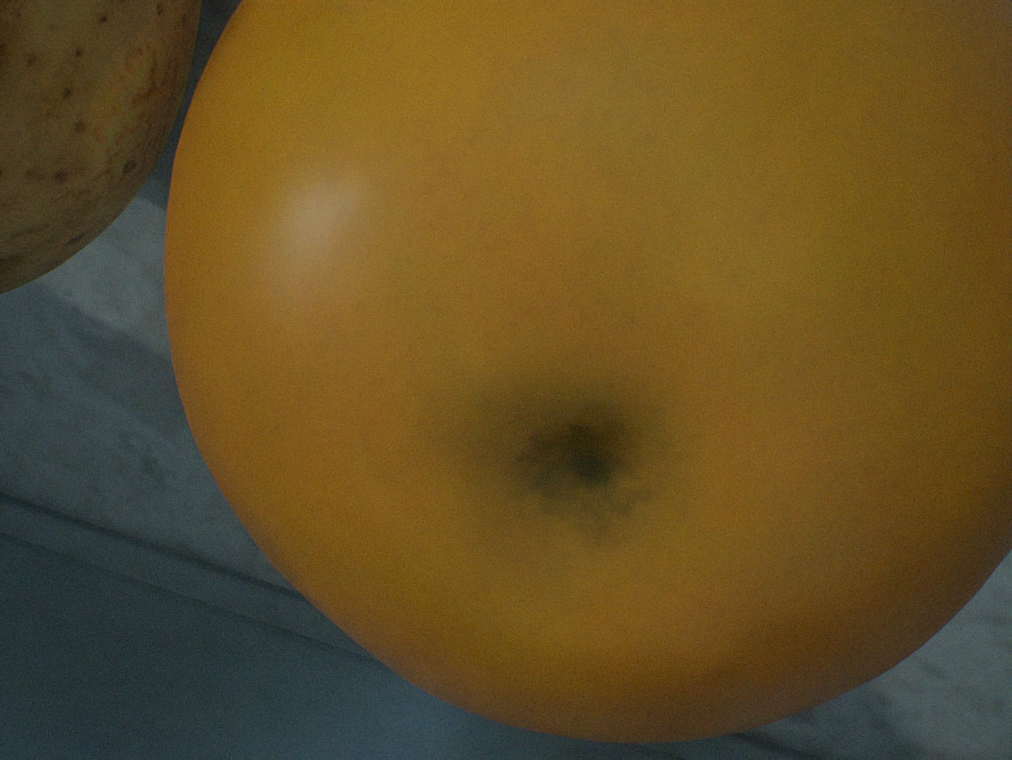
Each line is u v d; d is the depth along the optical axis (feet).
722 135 0.377
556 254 0.379
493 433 0.396
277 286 0.405
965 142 0.396
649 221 0.377
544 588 0.412
